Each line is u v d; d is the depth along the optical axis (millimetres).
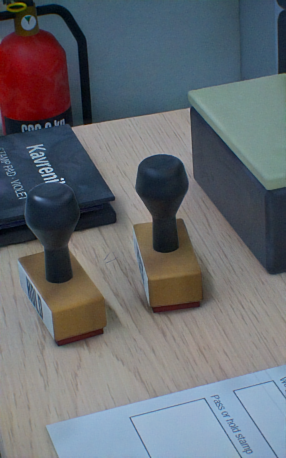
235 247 682
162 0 2139
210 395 566
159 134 817
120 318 628
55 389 579
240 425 545
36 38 1965
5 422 560
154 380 580
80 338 613
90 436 546
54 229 597
